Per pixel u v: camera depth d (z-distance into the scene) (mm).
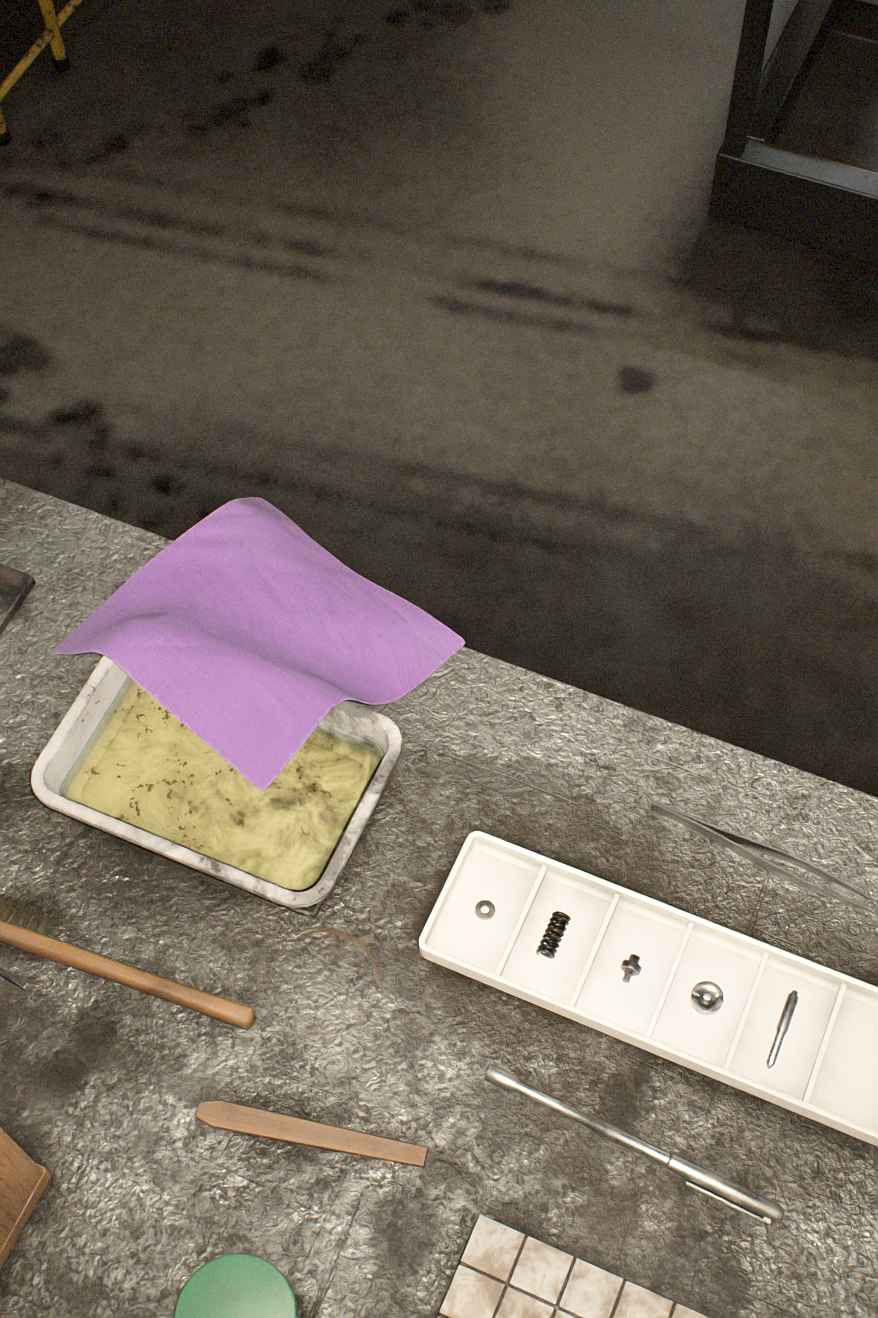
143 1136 821
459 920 873
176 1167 813
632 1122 819
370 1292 780
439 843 901
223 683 913
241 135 2506
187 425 2213
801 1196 798
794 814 904
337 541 2107
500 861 890
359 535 2111
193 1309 754
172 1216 801
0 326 2315
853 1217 793
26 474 2176
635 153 2464
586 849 897
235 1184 808
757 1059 830
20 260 2380
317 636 971
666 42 2592
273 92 2555
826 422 2188
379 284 2338
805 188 2273
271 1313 752
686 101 2520
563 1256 766
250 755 907
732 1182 796
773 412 2199
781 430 2183
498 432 2193
